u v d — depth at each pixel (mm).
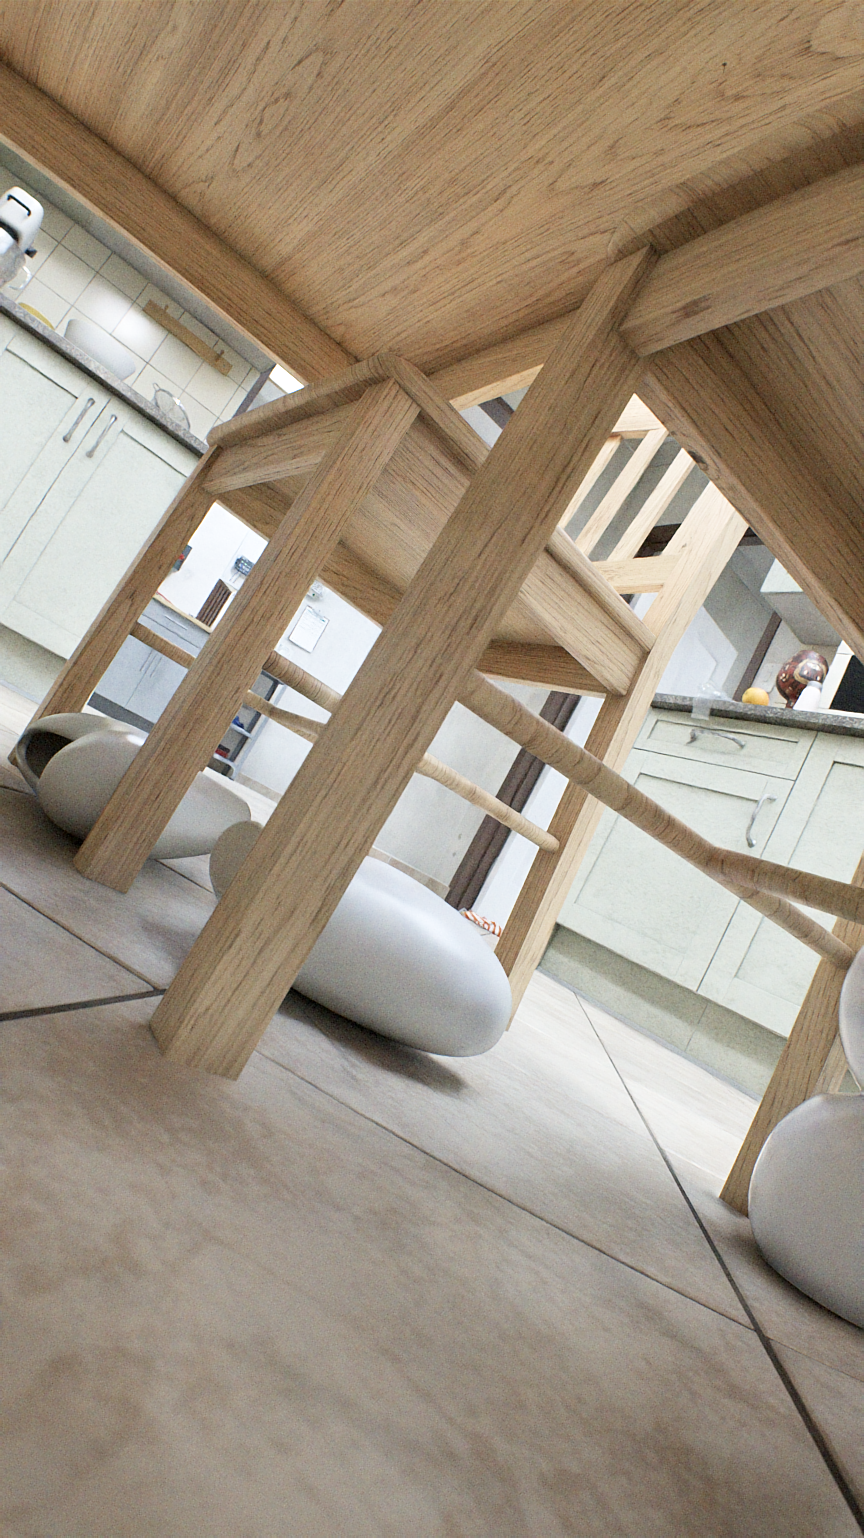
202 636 5213
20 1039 251
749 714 2030
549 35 527
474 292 858
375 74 630
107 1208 189
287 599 569
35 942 349
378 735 326
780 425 423
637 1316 282
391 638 342
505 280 816
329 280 958
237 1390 149
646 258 356
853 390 377
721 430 400
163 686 5132
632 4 474
